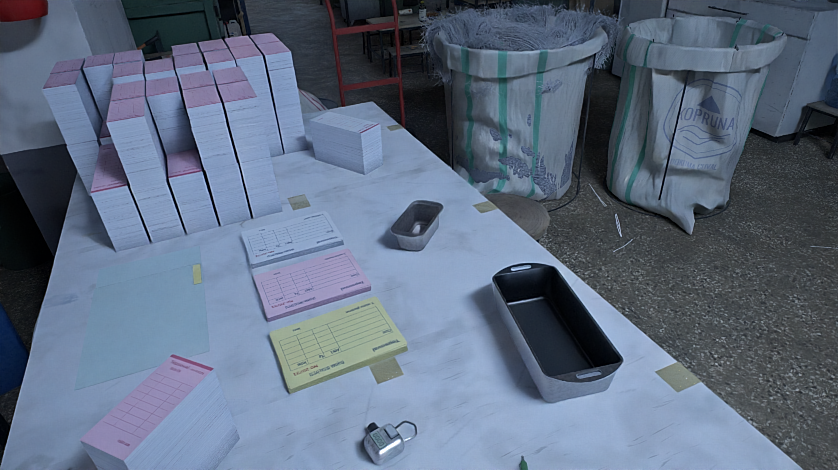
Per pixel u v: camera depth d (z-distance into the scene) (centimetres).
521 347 87.4
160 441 64.6
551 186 312.5
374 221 130.3
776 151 364.1
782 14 345.4
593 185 336.6
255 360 92.8
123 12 264.1
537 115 282.2
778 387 198.0
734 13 377.9
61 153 202.1
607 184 328.9
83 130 141.4
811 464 171.8
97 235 131.3
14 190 294.7
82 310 106.9
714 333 222.9
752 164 349.7
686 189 294.4
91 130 142.1
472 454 75.3
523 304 100.9
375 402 83.9
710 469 71.6
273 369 90.9
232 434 77.6
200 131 118.9
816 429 182.4
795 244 272.8
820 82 357.0
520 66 262.4
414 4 841.3
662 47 257.3
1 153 195.5
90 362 94.3
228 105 118.7
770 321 227.1
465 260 114.7
